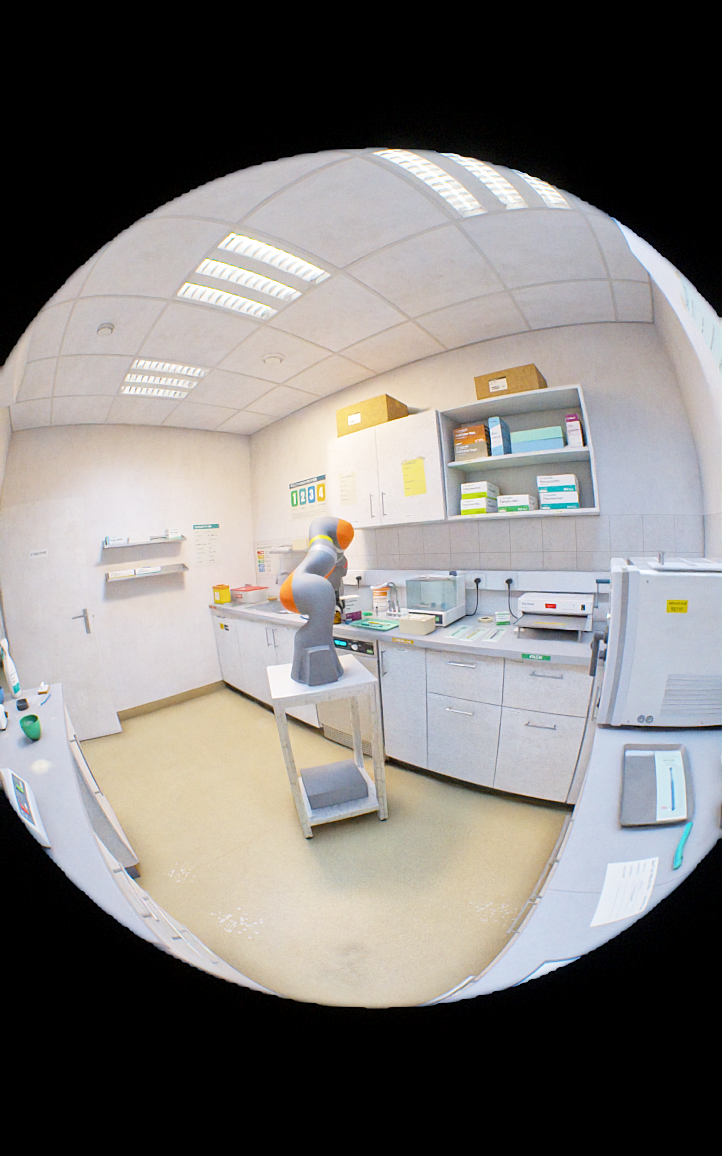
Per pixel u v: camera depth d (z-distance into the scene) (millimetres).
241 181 324
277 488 3210
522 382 1456
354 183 501
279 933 701
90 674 1983
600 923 156
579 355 1448
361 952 632
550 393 1401
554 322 1430
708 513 1091
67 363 1046
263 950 574
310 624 1382
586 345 1401
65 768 500
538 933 201
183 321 1234
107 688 2087
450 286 1241
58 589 1799
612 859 292
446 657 1615
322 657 1345
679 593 551
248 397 2455
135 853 938
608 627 697
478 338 1761
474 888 942
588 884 263
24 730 510
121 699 2362
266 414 2897
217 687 3202
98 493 2201
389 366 2191
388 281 1215
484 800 1535
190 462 2921
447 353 1965
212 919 687
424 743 1756
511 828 1277
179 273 834
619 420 1404
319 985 393
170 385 1914
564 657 1242
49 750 539
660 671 588
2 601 1370
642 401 1284
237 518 3404
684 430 1153
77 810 373
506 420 1811
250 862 1119
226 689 3239
